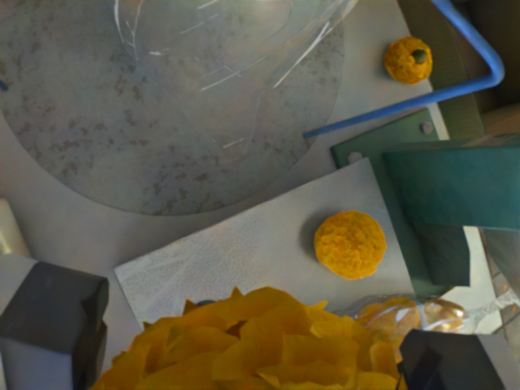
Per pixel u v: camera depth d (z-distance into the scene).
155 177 0.435
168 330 0.051
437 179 0.421
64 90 0.410
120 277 0.354
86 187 0.416
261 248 0.386
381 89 0.511
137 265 0.358
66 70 0.411
